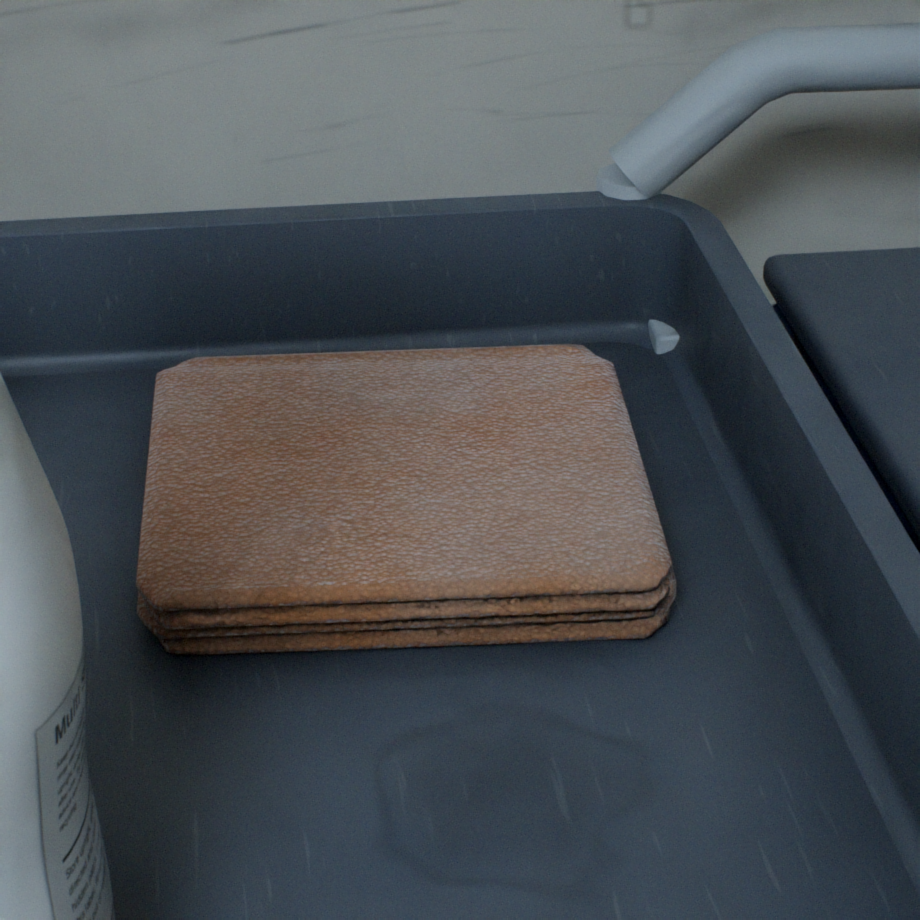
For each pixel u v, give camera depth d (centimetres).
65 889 41.6
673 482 67.0
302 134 79.4
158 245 71.8
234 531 60.2
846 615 56.9
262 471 63.1
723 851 51.6
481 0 78.3
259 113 78.7
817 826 52.5
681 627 60.0
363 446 64.5
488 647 59.1
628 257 74.7
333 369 68.8
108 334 73.0
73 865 41.9
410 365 69.2
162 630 57.9
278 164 79.8
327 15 77.5
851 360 66.9
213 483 62.5
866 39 72.9
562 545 59.8
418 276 73.8
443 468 63.4
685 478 67.2
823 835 52.2
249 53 77.6
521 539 60.1
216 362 69.3
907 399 64.7
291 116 79.0
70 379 72.4
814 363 68.6
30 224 71.4
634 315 75.7
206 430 65.2
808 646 59.2
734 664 58.5
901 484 60.8
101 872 43.7
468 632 59.0
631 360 74.2
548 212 73.4
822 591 59.1
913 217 85.7
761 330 65.3
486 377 68.5
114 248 71.6
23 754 39.0
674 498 66.2
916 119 83.7
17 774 39.1
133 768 54.1
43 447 68.3
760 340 64.7
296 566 58.7
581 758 54.8
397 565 58.9
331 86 78.8
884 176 84.6
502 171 81.6
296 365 69.2
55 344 72.8
